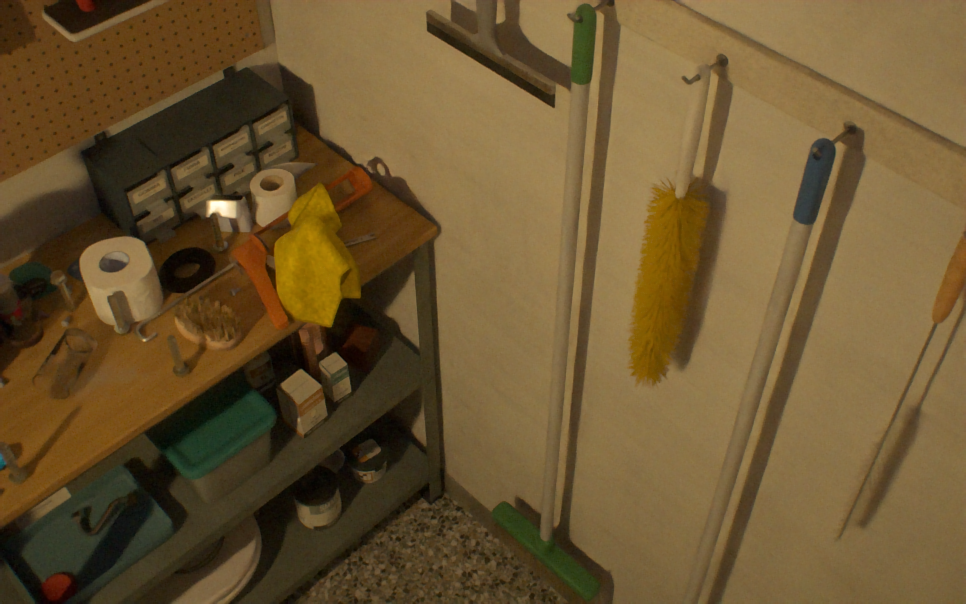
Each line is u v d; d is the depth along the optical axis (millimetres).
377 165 2029
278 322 1767
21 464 1591
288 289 1783
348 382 2166
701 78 1224
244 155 1976
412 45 1736
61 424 1643
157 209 1975
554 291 1800
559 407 1851
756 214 1360
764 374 1380
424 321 2129
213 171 1945
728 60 1243
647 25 1310
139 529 1976
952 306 1131
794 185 1288
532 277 1829
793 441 1537
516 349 1998
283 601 2406
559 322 1696
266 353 2163
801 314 1392
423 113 1816
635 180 1500
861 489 1392
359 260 1893
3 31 1632
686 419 1707
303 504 2320
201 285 1822
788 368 1465
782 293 1274
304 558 2341
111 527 1978
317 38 1950
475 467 2417
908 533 1454
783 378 1483
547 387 1985
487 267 1922
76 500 2000
